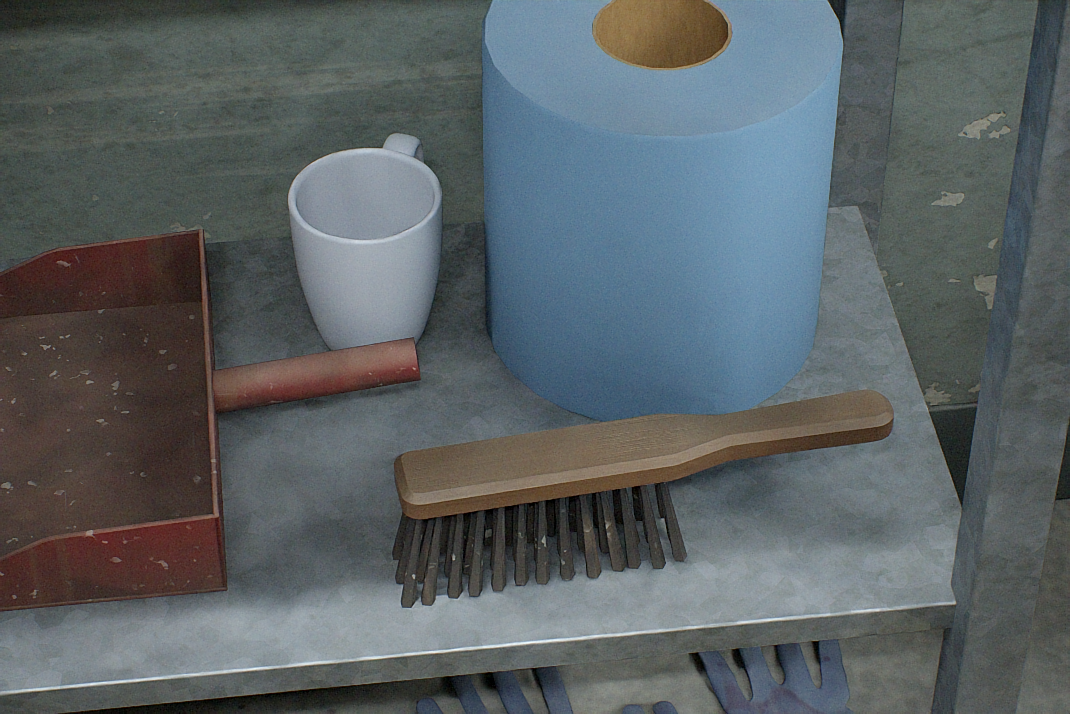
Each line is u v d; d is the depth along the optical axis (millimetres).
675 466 1357
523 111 1366
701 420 1376
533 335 1460
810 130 1377
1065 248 1193
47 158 1578
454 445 1364
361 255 1435
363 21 1542
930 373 1787
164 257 1519
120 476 1438
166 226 1623
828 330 1531
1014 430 1266
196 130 1578
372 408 1482
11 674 1337
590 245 1392
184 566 1363
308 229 1438
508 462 1353
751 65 1382
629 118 1348
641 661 1770
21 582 1356
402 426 1471
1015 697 1399
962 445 1830
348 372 1431
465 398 1488
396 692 1750
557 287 1424
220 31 1534
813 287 1474
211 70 1551
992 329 1259
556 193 1382
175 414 1474
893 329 1531
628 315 1416
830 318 1538
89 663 1343
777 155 1366
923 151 1659
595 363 1445
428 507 1338
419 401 1486
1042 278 1204
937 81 1623
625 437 1367
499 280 1470
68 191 1596
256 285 1560
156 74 1548
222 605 1372
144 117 1567
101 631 1359
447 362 1510
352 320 1471
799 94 1363
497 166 1418
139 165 1590
